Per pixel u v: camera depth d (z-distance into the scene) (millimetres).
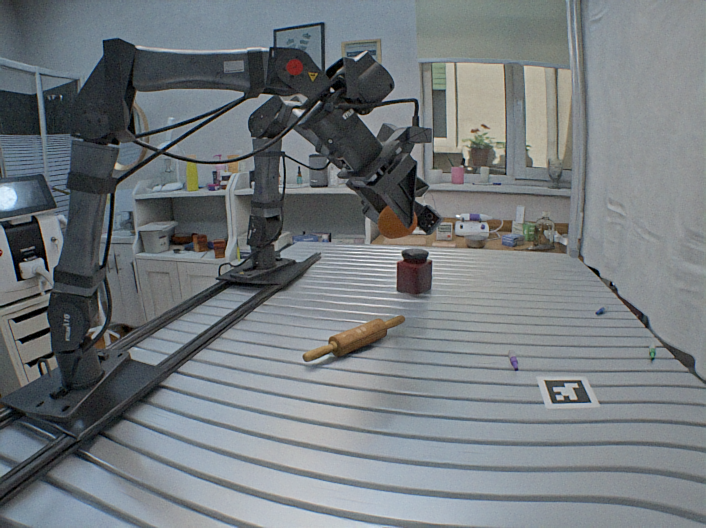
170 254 2057
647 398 433
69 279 409
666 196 622
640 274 732
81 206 398
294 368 597
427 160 2045
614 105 836
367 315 795
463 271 1070
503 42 1650
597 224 1033
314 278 1042
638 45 665
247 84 444
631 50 699
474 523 296
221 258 1942
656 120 637
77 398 419
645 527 264
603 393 465
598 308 762
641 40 654
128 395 458
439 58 1754
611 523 269
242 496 340
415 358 618
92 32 2255
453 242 1682
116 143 441
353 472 379
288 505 344
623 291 808
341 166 794
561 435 399
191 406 489
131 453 382
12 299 1235
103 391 459
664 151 620
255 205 951
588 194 1137
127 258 2315
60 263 402
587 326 687
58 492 309
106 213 2607
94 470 344
